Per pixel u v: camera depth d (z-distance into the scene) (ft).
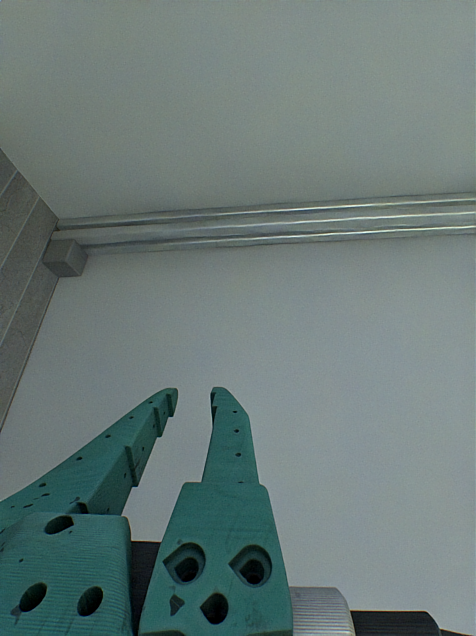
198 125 0.922
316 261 1.197
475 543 0.698
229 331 1.058
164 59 0.763
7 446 0.901
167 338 1.061
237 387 0.948
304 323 1.052
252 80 0.812
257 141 0.973
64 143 0.963
